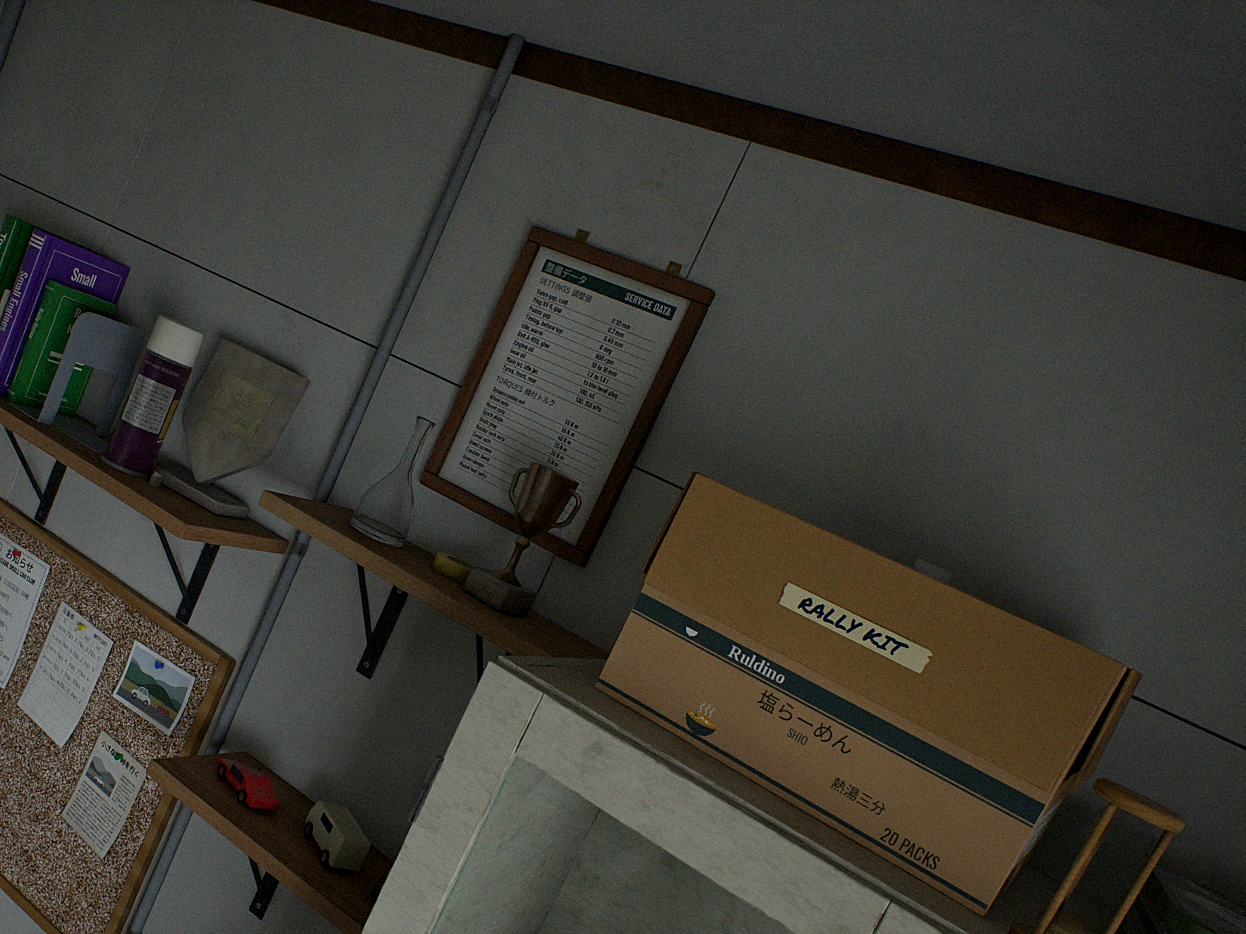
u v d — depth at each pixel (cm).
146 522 168.6
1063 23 82.0
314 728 150.8
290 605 154.1
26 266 160.0
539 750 90.0
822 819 87.3
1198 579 102.8
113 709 167.6
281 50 161.5
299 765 151.6
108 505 172.8
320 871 131.8
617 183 134.1
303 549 151.1
